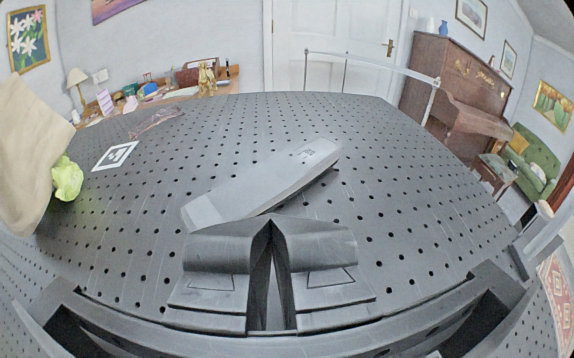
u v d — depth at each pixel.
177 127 0.329
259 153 0.254
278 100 0.426
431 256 0.135
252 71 1.124
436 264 0.128
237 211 0.158
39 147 0.108
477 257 0.122
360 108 0.409
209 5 0.767
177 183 0.208
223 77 1.006
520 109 1.212
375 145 0.278
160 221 0.166
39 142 0.108
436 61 0.820
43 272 0.084
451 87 0.905
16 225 0.064
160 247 0.145
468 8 0.612
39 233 0.119
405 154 0.263
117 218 0.163
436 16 0.784
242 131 0.303
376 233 0.159
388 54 1.074
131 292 0.108
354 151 0.262
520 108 1.206
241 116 0.352
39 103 0.096
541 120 0.806
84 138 0.353
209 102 0.433
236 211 0.158
